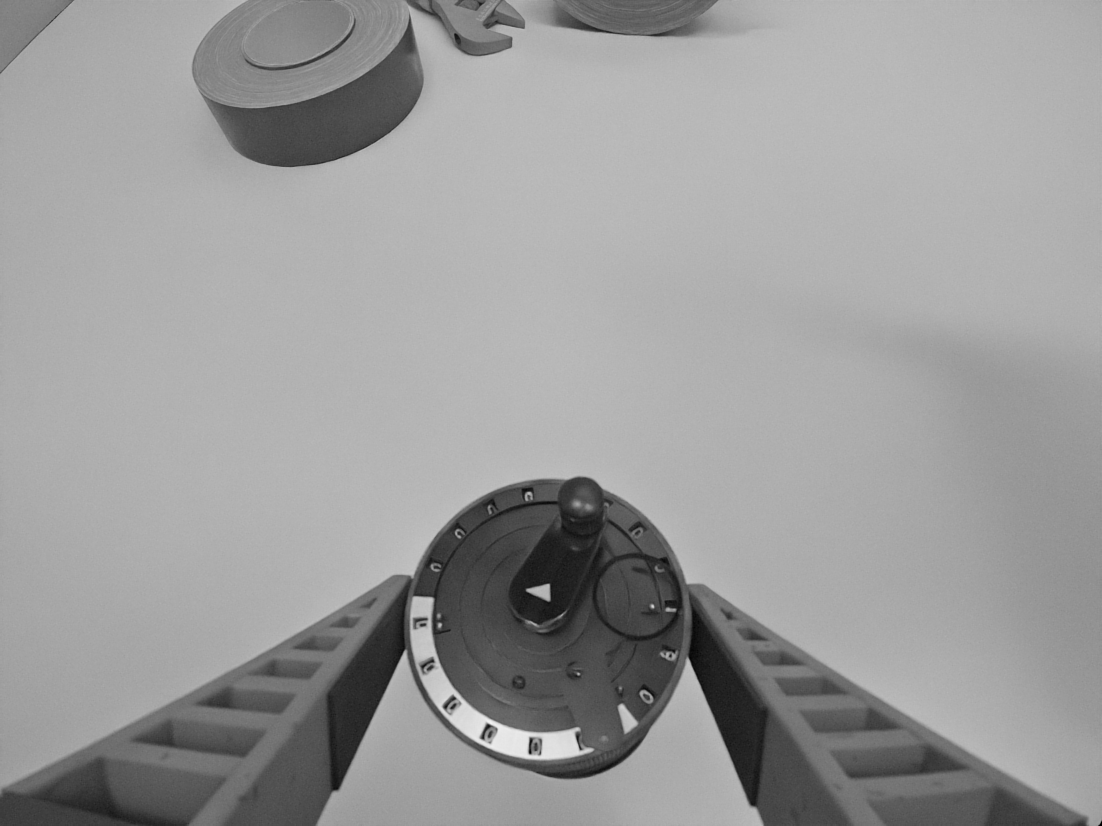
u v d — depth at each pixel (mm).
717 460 273
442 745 231
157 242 357
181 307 334
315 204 360
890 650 233
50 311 341
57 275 354
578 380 296
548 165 360
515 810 219
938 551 248
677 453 276
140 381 314
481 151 369
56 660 252
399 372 305
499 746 97
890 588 244
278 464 288
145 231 363
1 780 229
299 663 84
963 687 224
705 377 292
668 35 408
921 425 273
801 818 61
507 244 336
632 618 105
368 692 91
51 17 504
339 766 77
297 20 388
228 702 75
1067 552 242
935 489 260
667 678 100
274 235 351
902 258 315
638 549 115
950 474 262
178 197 373
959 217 325
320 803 72
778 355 294
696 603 112
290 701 75
